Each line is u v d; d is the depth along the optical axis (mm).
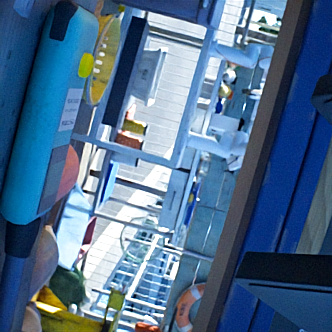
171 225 4716
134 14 4195
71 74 363
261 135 881
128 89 4191
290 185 430
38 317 1217
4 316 390
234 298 445
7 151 361
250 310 445
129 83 4163
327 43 415
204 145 4151
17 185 360
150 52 4715
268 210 434
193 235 5335
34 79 357
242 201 888
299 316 85
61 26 351
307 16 418
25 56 347
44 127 358
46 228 1213
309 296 75
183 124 4026
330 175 440
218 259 1089
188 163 4642
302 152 427
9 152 365
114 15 2945
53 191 393
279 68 887
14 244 383
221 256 1020
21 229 381
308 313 82
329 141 425
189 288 5344
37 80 356
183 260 5373
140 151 4369
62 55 354
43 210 382
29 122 357
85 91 2922
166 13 3161
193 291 5299
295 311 83
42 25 360
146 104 4733
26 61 351
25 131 358
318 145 425
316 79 419
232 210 1101
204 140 4152
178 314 5340
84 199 3565
